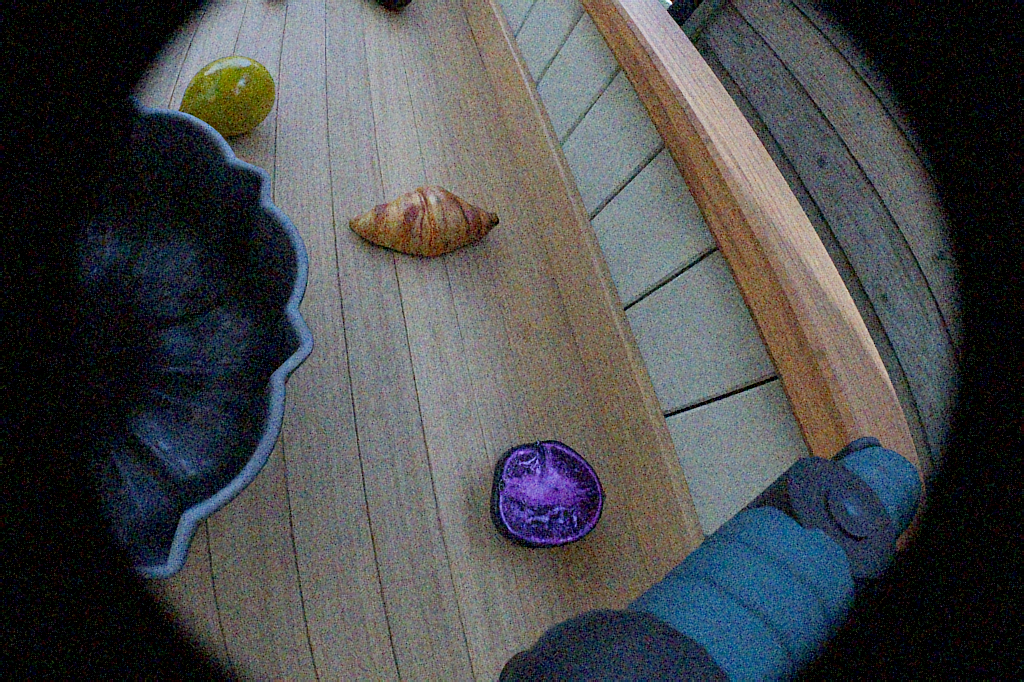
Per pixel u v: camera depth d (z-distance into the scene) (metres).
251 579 0.197
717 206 0.246
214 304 0.237
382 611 0.222
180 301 0.228
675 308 0.310
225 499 0.133
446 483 0.274
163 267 0.232
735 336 0.269
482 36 0.528
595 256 0.365
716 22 1.002
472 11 0.552
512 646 0.247
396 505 0.252
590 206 0.387
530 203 0.447
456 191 0.398
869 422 0.198
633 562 0.318
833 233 0.821
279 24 0.378
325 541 0.224
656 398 0.325
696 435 0.298
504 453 0.275
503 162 0.455
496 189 0.429
